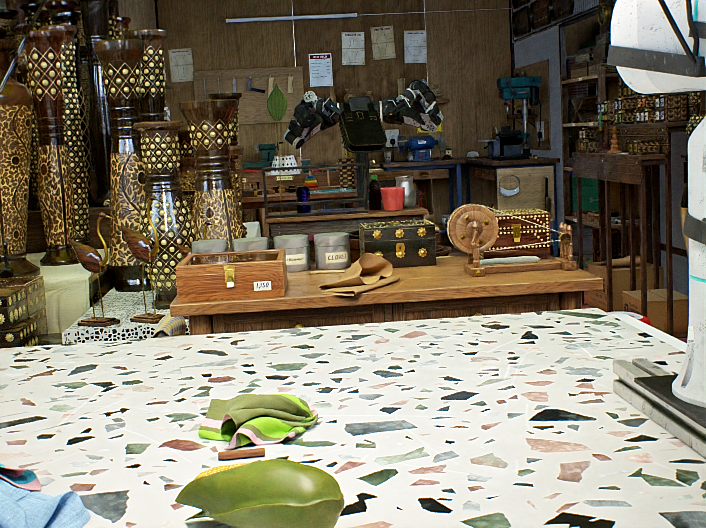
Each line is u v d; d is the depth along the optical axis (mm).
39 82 3130
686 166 4516
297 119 4477
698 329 987
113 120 3063
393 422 1131
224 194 2947
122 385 1373
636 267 5524
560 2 7634
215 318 2039
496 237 2174
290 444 1069
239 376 1390
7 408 1281
